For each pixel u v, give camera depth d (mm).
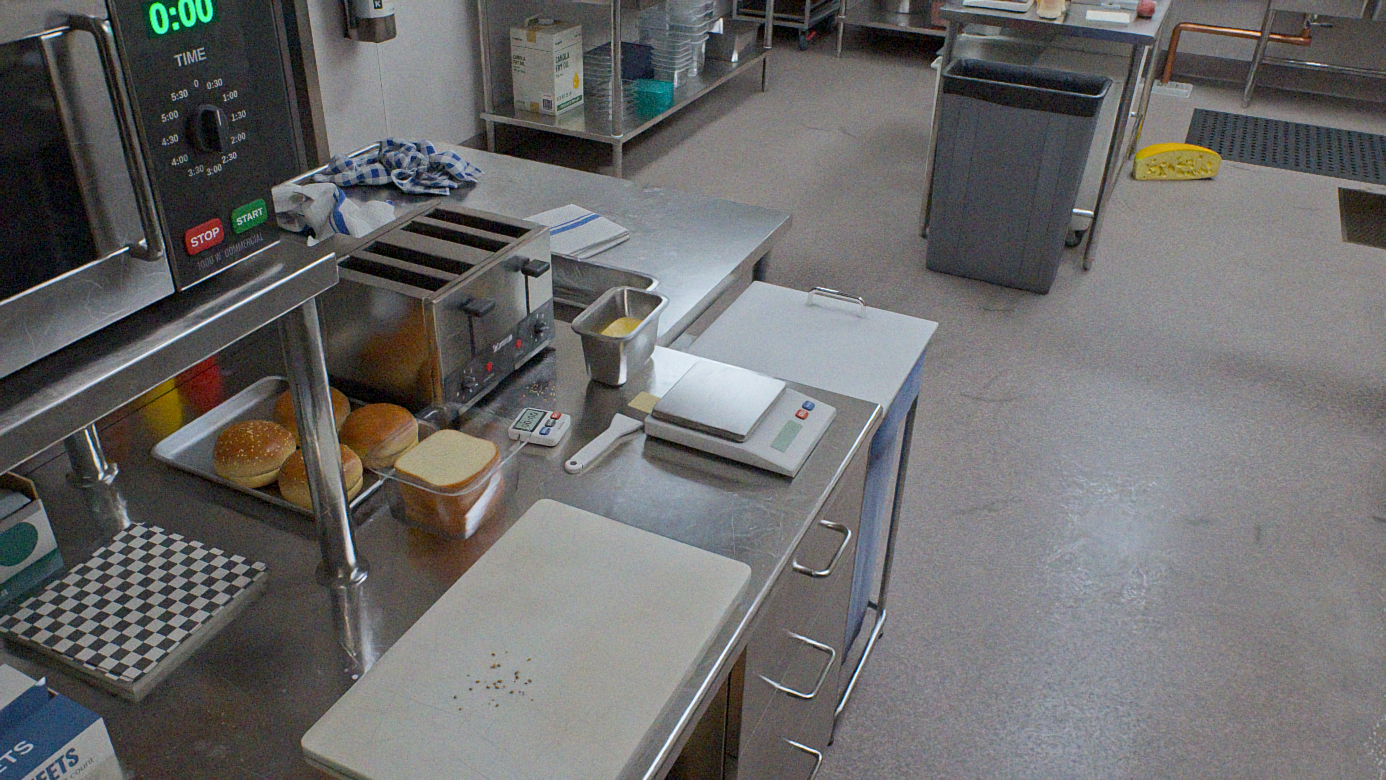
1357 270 4352
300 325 1135
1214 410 3426
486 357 1640
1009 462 3155
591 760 1083
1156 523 2930
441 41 4667
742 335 2069
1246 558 2816
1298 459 3206
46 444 877
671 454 1557
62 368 919
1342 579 2755
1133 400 3464
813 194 4895
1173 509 2985
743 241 2320
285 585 1305
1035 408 3408
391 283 1530
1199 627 2594
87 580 1278
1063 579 2728
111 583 1275
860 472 1714
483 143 5111
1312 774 2236
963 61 4039
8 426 845
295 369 1161
